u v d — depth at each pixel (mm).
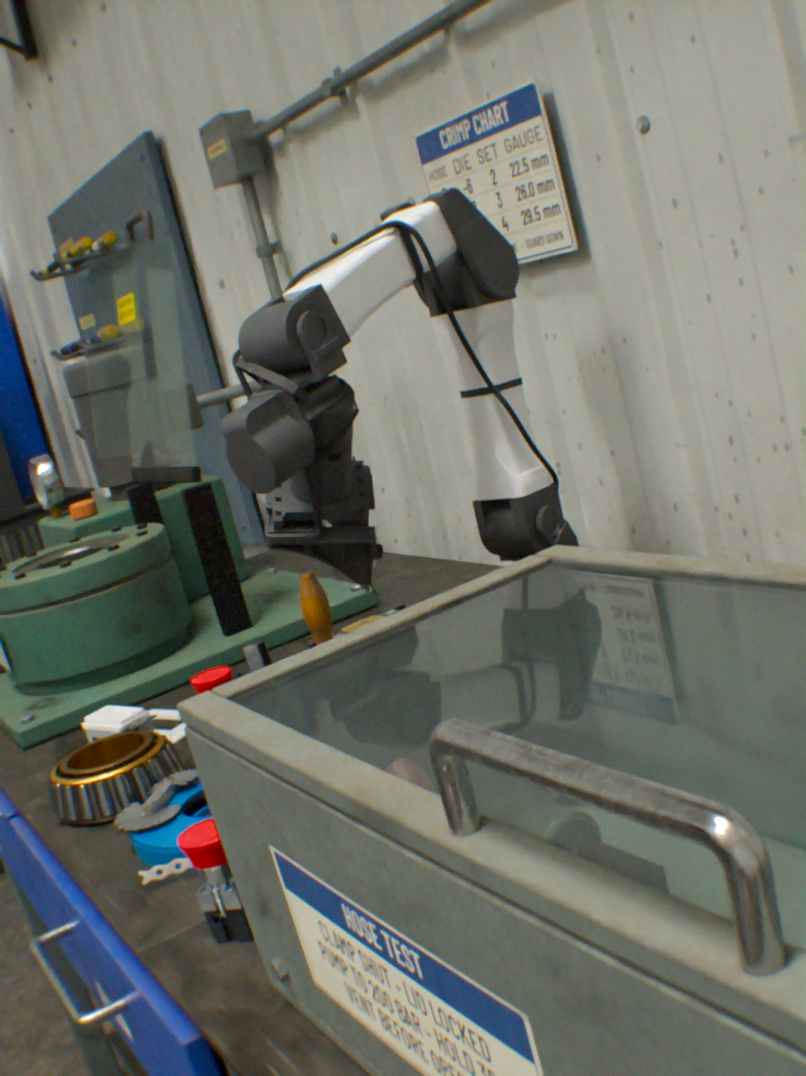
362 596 1475
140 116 2160
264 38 1644
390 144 1494
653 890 330
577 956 341
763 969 276
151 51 2007
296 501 1047
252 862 611
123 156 2199
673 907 318
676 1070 313
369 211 1589
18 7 2471
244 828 601
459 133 1329
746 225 1047
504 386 1152
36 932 1813
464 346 1110
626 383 1261
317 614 1022
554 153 1206
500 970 390
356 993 535
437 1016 456
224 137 1734
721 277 1096
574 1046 362
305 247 1782
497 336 1143
